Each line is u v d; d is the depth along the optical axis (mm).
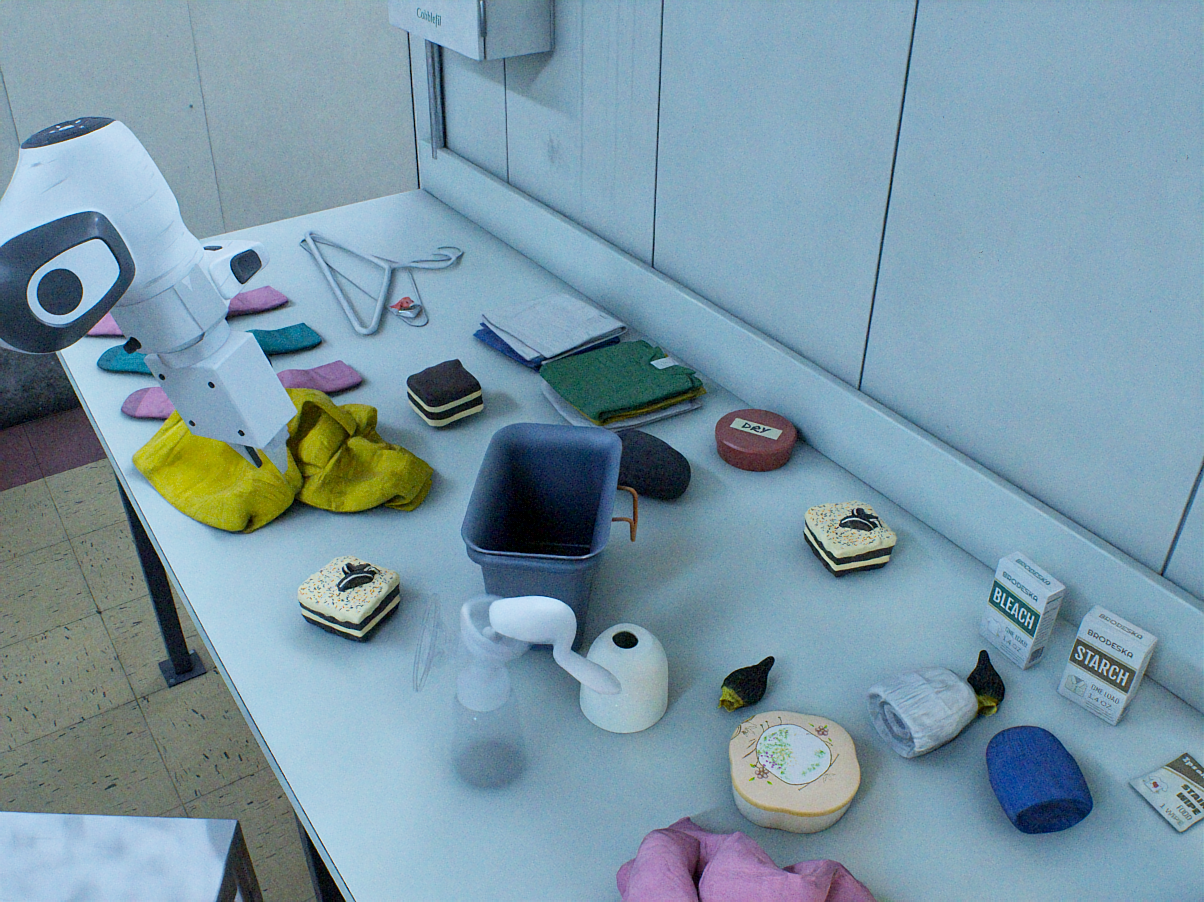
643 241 1551
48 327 726
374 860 849
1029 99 963
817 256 1264
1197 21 812
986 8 968
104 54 2689
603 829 879
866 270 1205
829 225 1231
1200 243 870
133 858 947
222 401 870
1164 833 872
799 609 1103
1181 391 927
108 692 2132
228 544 1176
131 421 1379
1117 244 936
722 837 796
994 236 1045
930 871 845
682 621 1087
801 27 1167
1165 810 887
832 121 1175
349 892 826
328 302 1665
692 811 895
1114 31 873
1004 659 1044
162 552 1165
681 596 1118
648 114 1446
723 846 758
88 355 1523
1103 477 1024
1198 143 844
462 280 1733
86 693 2127
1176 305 906
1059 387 1036
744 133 1301
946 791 911
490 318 1560
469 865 848
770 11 1198
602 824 883
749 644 1060
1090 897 823
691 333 1485
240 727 2068
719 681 1019
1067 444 1049
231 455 1266
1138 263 924
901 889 832
